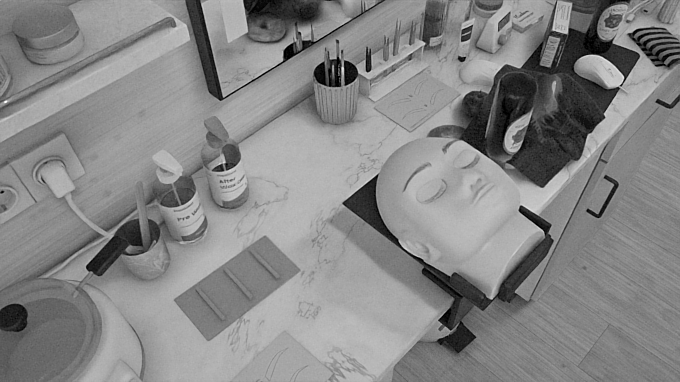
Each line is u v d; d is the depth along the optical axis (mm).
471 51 1215
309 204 962
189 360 792
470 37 1158
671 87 1323
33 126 737
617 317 1812
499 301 1850
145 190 948
